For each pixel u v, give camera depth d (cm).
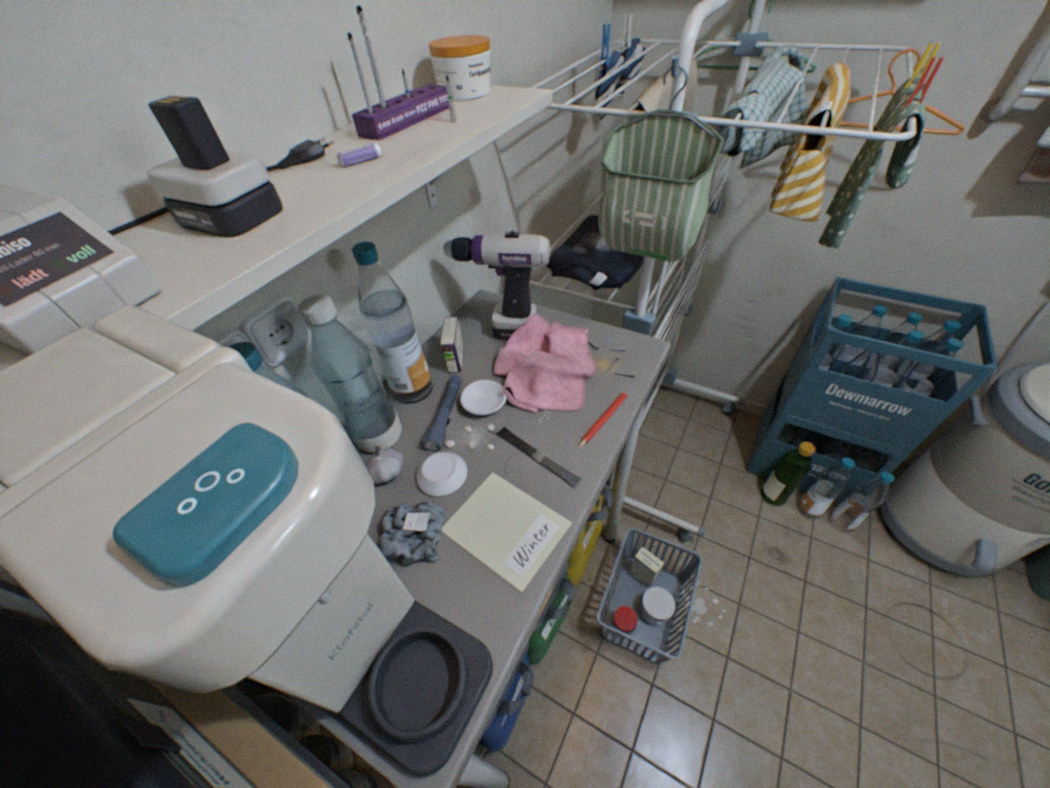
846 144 113.8
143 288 33.3
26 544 16.5
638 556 132.6
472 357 89.3
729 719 116.7
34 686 34.7
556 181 122.7
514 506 66.1
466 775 60.7
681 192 67.9
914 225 118.1
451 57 62.9
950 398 112.8
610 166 74.0
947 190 110.4
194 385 21.8
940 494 126.7
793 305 147.7
